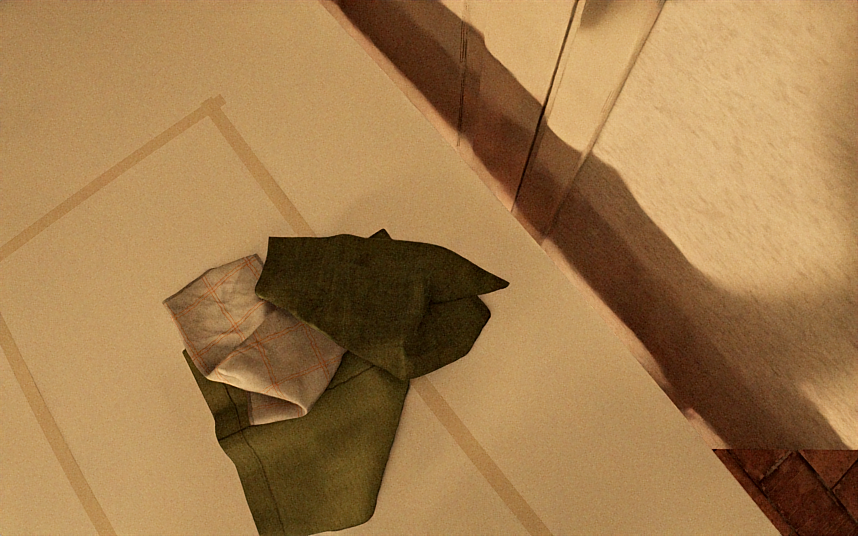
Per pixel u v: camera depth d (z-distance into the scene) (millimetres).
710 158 501
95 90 690
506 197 997
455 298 604
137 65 699
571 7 527
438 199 642
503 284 611
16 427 571
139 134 670
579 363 590
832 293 468
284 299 580
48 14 728
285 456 561
